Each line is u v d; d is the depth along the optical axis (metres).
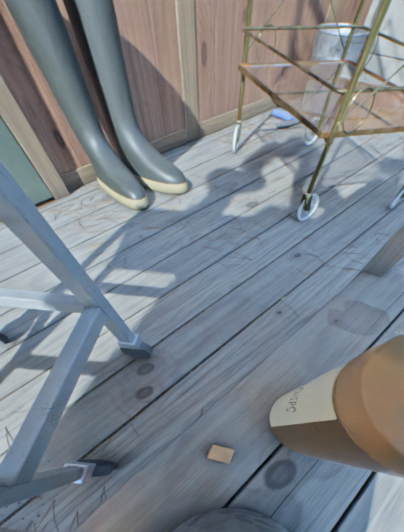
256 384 0.283
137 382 0.450
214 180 0.759
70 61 0.461
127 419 0.419
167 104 0.728
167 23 0.597
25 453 0.205
